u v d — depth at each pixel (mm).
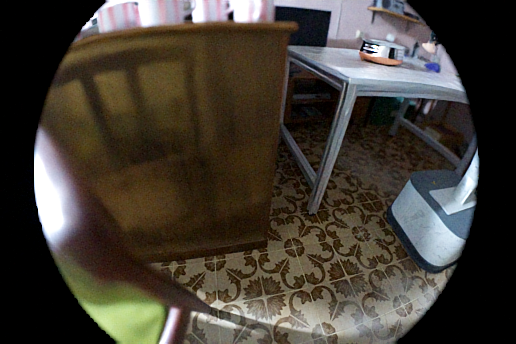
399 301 751
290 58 1142
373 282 829
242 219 794
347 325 697
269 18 418
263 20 413
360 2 1600
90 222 96
